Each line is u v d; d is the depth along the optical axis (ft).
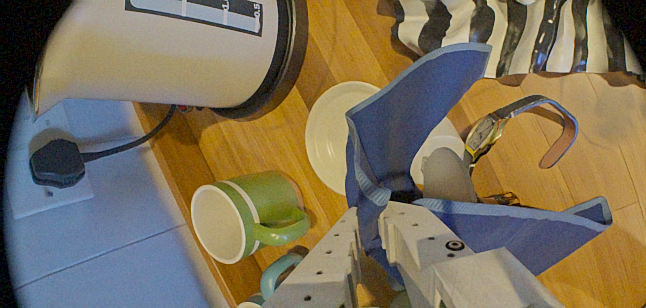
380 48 0.790
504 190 0.729
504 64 0.625
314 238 1.108
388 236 0.326
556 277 0.713
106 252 0.955
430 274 0.203
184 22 0.611
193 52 0.670
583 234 0.538
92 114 1.034
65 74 0.505
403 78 0.686
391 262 0.345
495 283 0.173
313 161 0.949
